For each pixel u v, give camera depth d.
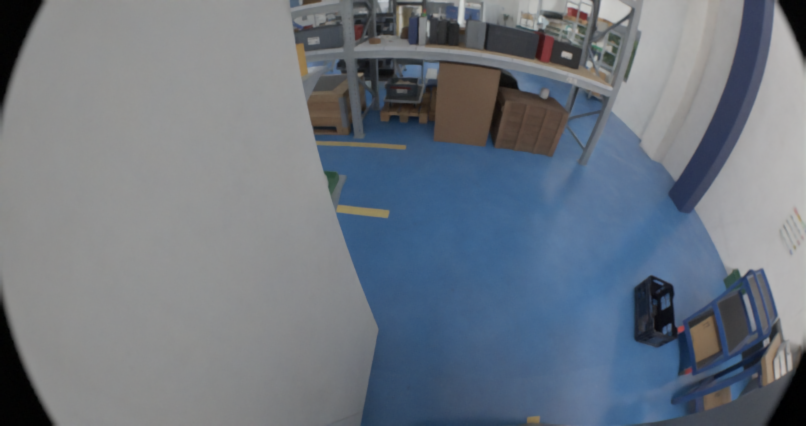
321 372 0.466
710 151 1.317
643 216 1.891
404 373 1.098
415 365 1.131
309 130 0.370
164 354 0.106
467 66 1.998
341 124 2.649
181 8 0.088
